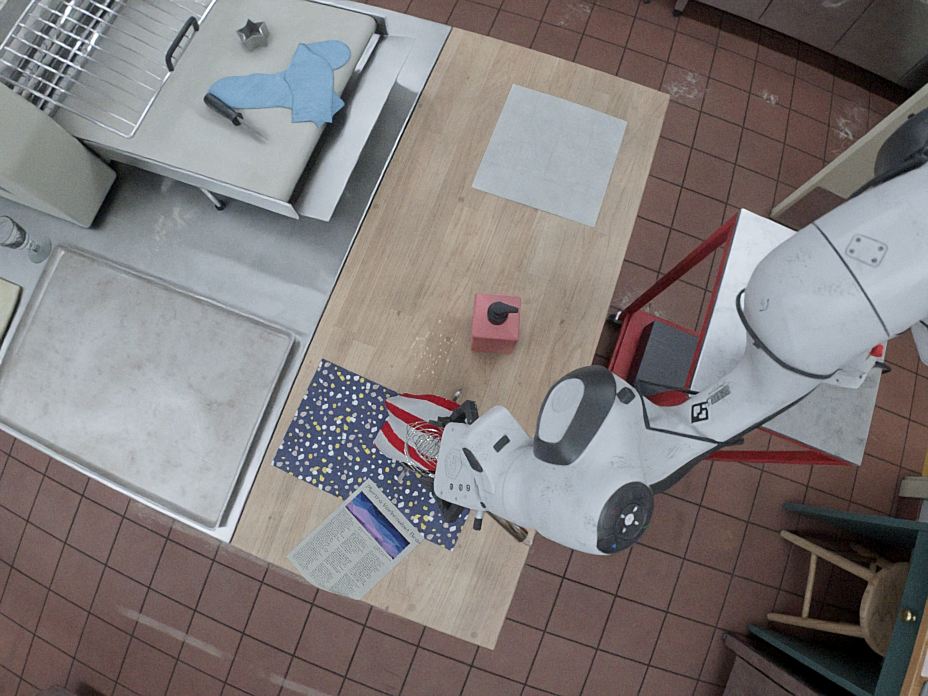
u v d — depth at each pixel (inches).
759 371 16.89
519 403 36.75
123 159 36.24
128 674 64.89
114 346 37.72
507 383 37.03
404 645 65.94
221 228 39.54
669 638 65.68
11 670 64.57
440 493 25.39
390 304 38.22
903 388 71.87
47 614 66.37
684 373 59.98
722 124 80.59
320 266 38.84
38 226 39.87
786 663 57.08
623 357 64.43
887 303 12.58
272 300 38.36
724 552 67.80
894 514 68.23
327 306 38.25
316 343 37.69
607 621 66.35
